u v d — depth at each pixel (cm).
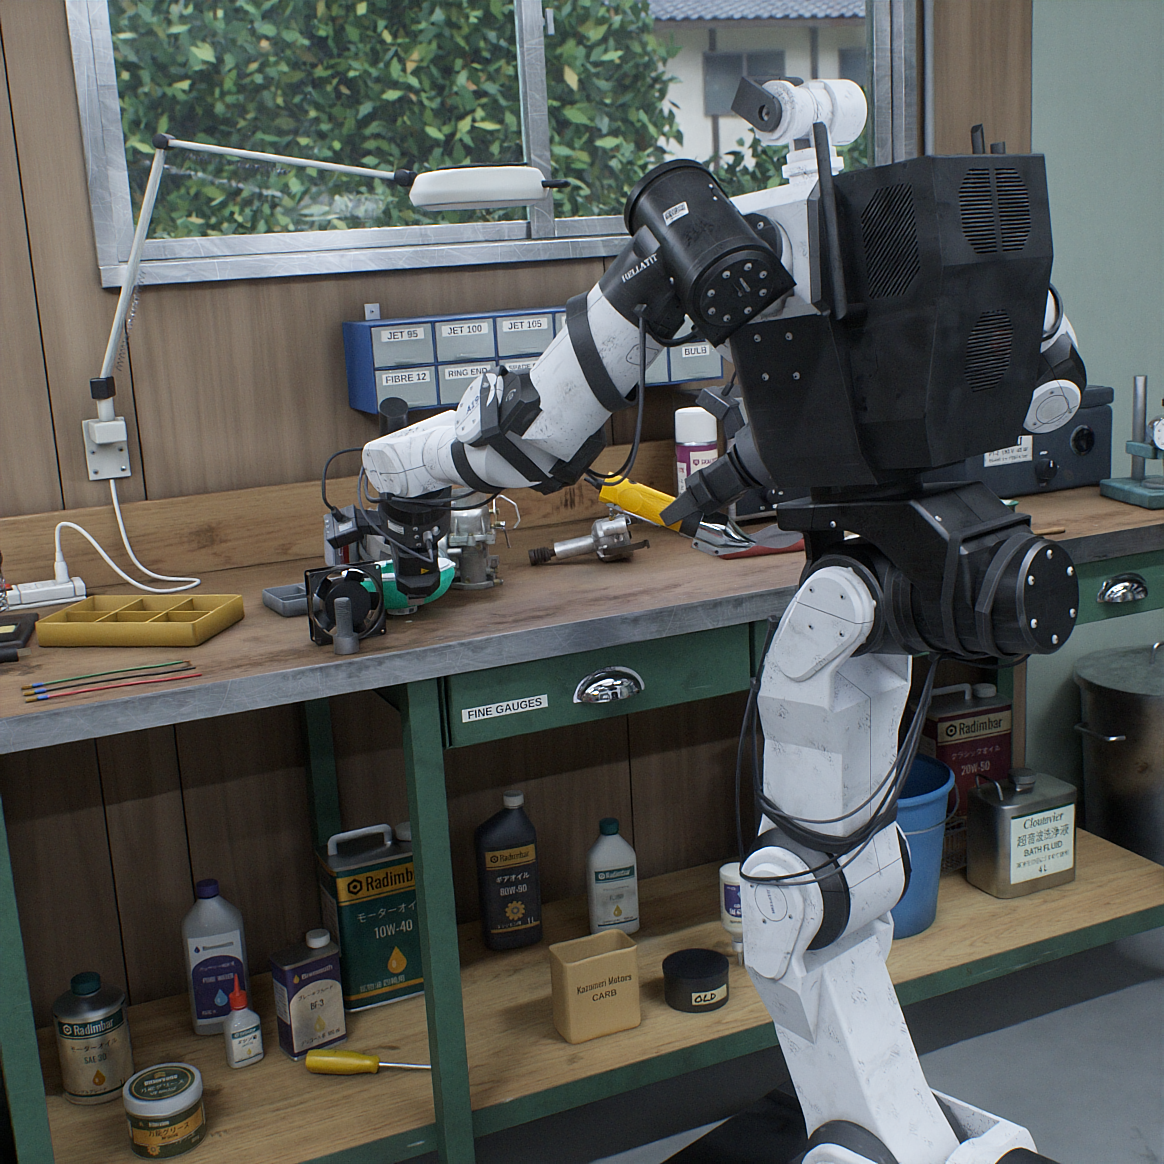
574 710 198.7
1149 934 291.1
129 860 241.6
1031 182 149.4
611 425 263.6
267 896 252.4
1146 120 300.9
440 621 197.9
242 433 237.0
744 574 214.8
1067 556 150.7
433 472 169.4
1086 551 227.7
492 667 192.6
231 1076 220.9
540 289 253.5
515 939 255.1
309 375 239.8
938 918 258.0
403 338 230.2
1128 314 307.8
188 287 229.6
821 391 150.1
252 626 200.8
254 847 249.9
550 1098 213.4
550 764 270.4
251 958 253.2
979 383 148.9
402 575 190.8
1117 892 264.0
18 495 224.8
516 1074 217.3
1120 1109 235.4
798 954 170.4
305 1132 205.9
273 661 183.1
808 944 170.2
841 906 167.9
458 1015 200.5
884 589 155.6
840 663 159.8
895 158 280.1
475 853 267.3
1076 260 299.8
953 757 290.1
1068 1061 249.4
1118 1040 254.8
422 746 191.4
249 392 236.3
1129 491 248.4
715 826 287.7
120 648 193.2
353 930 234.7
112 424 221.2
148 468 231.9
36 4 214.1
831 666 160.2
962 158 141.3
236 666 181.8
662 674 203.4
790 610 162.7
